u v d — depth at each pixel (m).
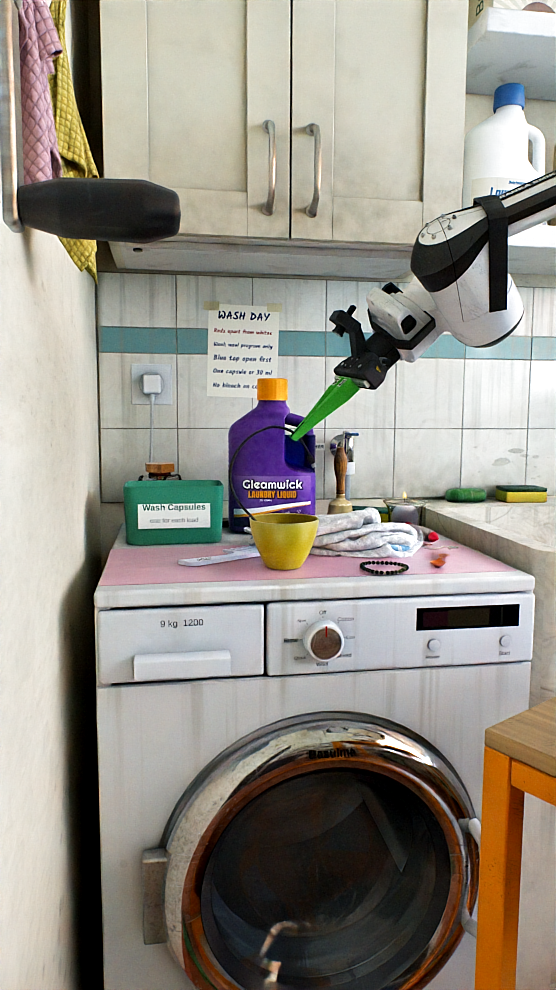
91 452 1.292
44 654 0.776
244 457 1.264
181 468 1.459
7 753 0.594
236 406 1.463
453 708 0.968
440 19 1.145
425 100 1.157
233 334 1.444
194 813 0.884
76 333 1.096
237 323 1.443
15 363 0.647
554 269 1.479
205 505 1.172
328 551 1.087
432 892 0.969
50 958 0.788
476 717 0.975
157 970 0.941
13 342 0.639
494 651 0.964
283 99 1.119
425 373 1.521
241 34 1.105
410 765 0.916
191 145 1.112
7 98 0.286
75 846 1.005
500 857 0.605
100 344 1.404
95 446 1.366
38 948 0.719
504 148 1.325
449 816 0.933
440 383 1.529
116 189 0.294
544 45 1.269
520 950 1.097
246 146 1.126
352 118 1.148
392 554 1.064
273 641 0.911
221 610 0.895
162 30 1.086
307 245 1.190
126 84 1.079
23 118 0.437
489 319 0.880
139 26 1.073
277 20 1.104
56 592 0.866
